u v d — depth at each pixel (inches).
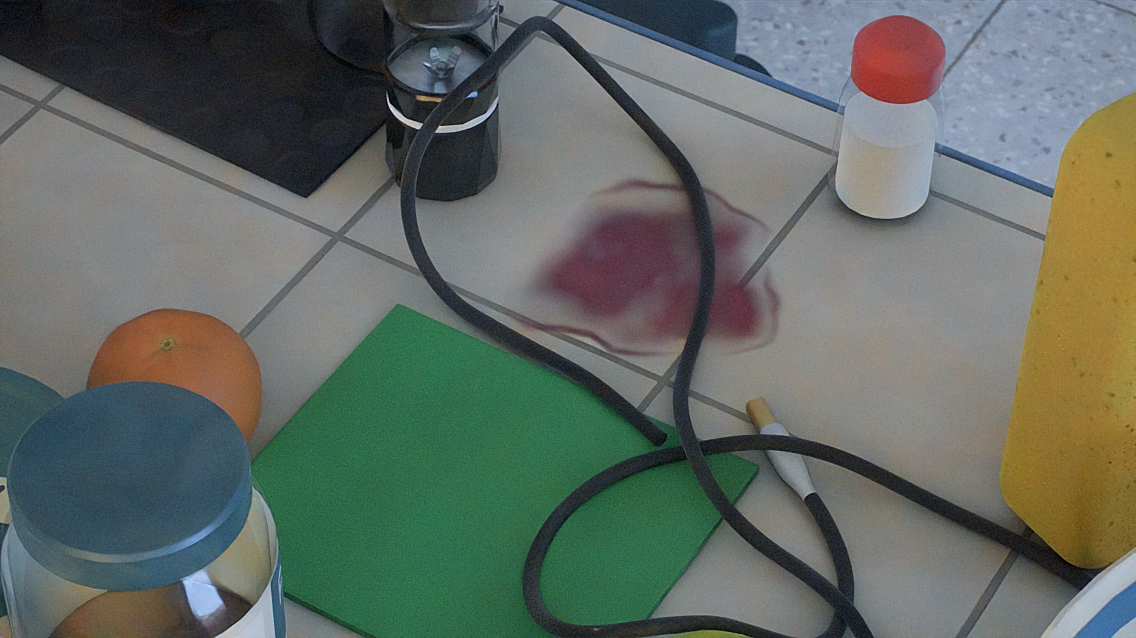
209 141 46.23
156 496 32.94
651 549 40.28
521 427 41.88
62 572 32.72
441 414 42.04
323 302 43.83
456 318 43.64
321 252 44.61
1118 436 37.79
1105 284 36.24
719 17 98.54
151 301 43.79
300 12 48.58
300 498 40.84
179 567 32.68
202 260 44.44
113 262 44.38
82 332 43.30
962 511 40.74
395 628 39.21
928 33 43.38
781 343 43.37
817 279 44.36
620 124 46.85
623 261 44.55
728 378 42.84
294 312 43.67
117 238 44.76
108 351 40.52
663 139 46.23
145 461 33.32
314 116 46.71
